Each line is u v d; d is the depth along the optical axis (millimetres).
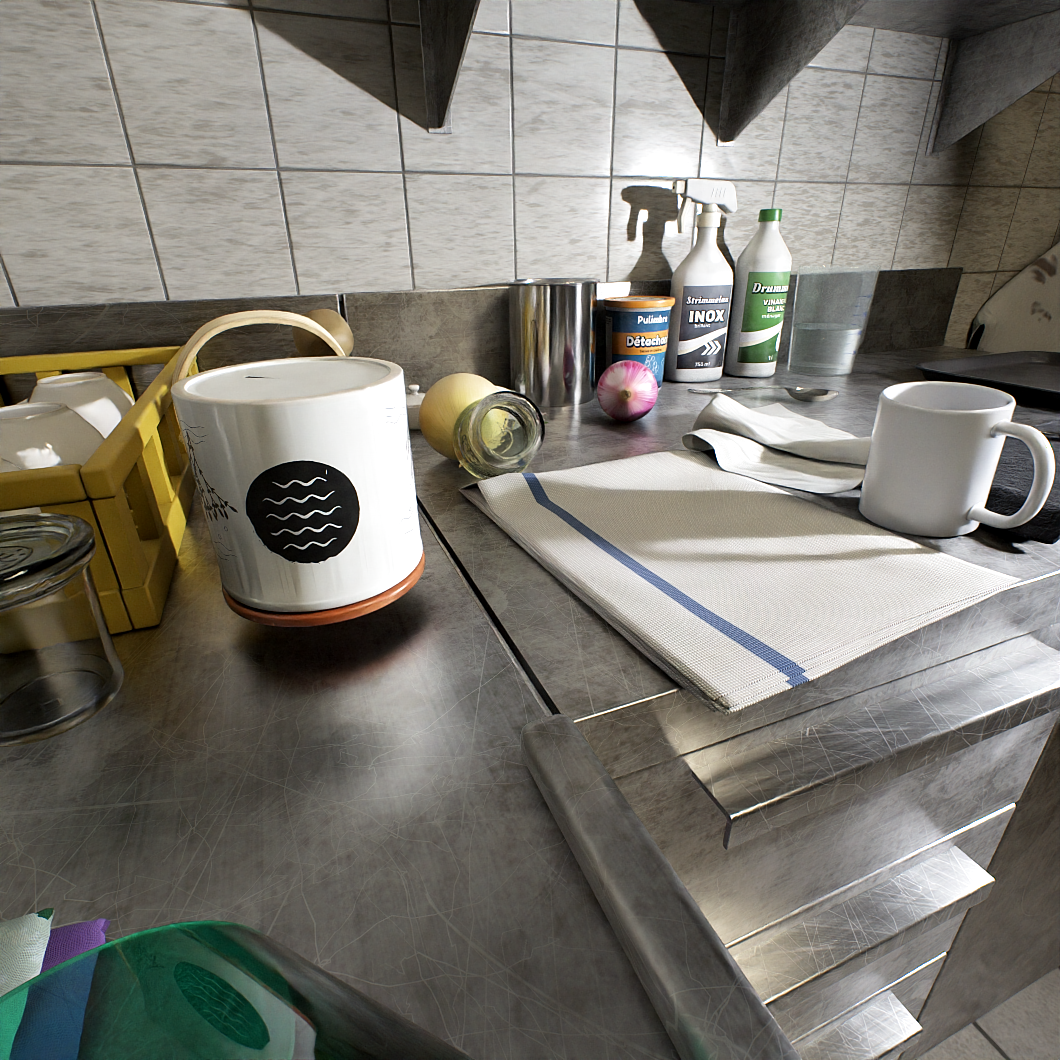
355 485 303
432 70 743
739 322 959
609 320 874
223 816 235
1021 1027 908
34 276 682
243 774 253
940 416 406
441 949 188
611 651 326
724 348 955
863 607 345
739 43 860
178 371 442
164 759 262
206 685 306
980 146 1105
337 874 212
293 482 288
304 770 255
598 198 883
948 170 1099
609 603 355
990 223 1187
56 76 627
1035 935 733
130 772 255
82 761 262
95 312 697
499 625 357
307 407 276
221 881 210
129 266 710
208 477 296
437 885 208
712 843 369
